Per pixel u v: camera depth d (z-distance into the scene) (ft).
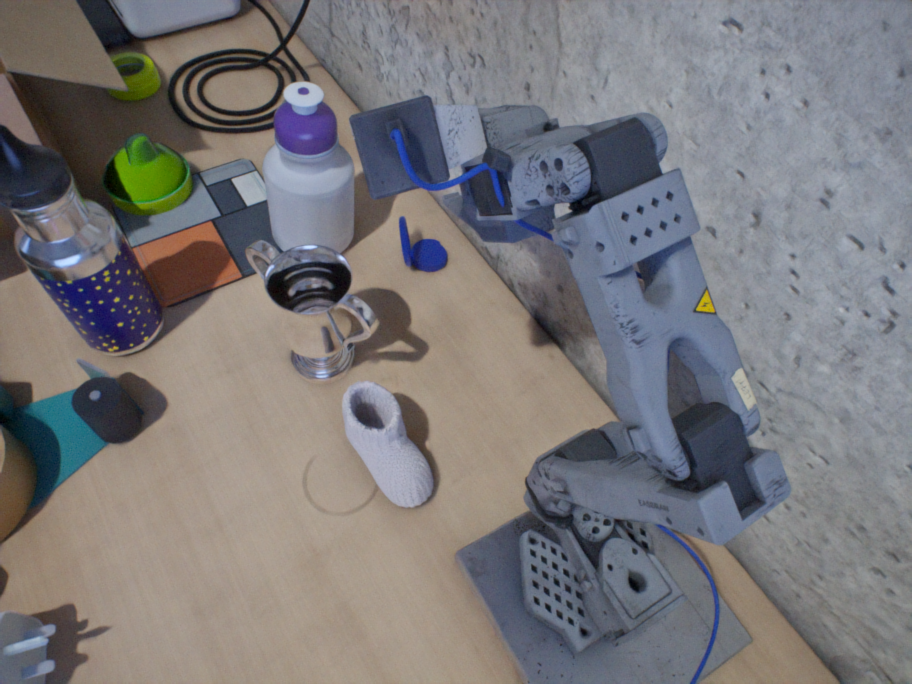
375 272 2.111
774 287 1.216
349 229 2.089
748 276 1.259
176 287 2.007
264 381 1.862
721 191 1.231
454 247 2.196
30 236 1.489
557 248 1.797
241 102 2.519
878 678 1.459
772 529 1.533
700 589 1.576
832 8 0.924
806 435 1.314
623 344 0.881
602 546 1.401
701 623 1.534
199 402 1.810
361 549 1.624
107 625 1.489
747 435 0.961
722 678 1.527
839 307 1.115
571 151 0.823
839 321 1.128
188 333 1.930
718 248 1.295
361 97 2.529
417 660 1.497
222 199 2.222
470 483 1.741
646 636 1.508
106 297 1.646
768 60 1.037
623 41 1.275
